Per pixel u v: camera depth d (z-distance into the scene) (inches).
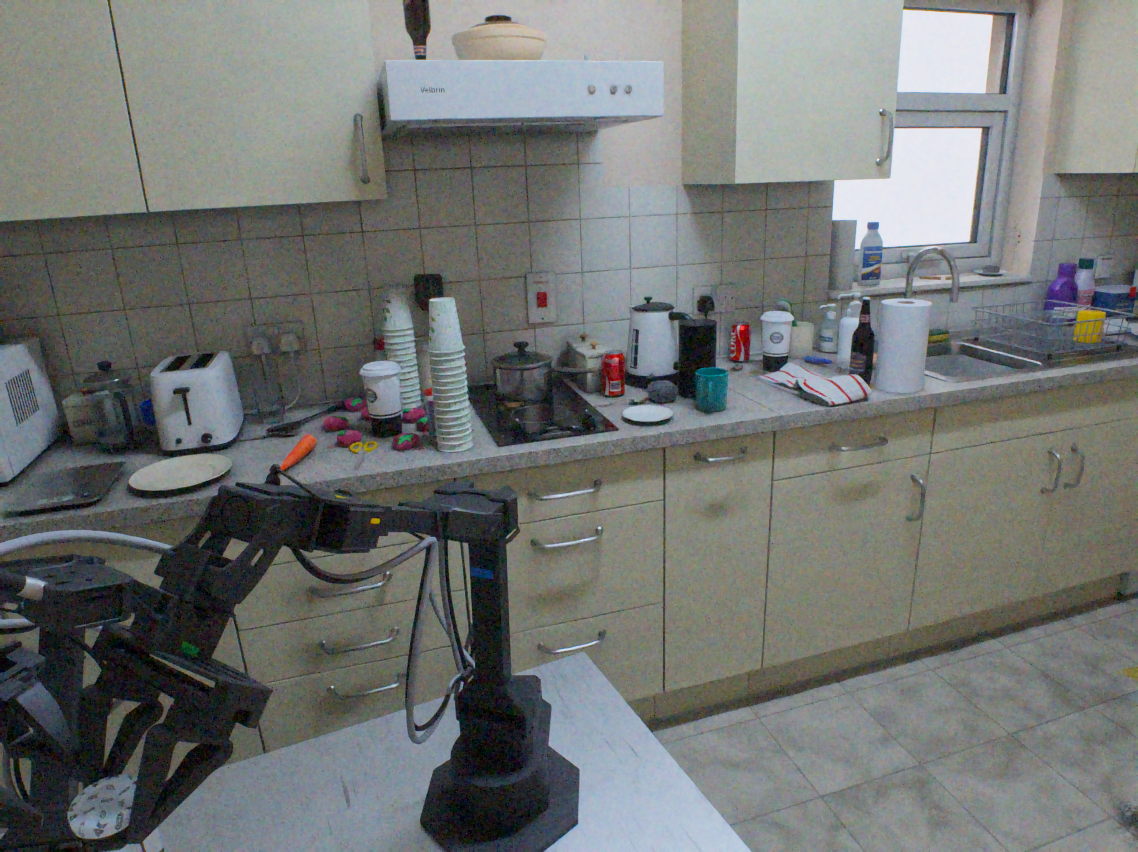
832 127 75.63
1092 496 89.47
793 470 74.27
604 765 40.23
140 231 70.45
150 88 57.14
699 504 72.04
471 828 36.08
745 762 75.76
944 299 101.63
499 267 81.98
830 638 82.78
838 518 77.92
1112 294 104.72
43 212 57.36
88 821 17.21
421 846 35.55
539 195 80.98
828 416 72.46
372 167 63.78
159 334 73.62
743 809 70.04
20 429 62.83
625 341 89.12
